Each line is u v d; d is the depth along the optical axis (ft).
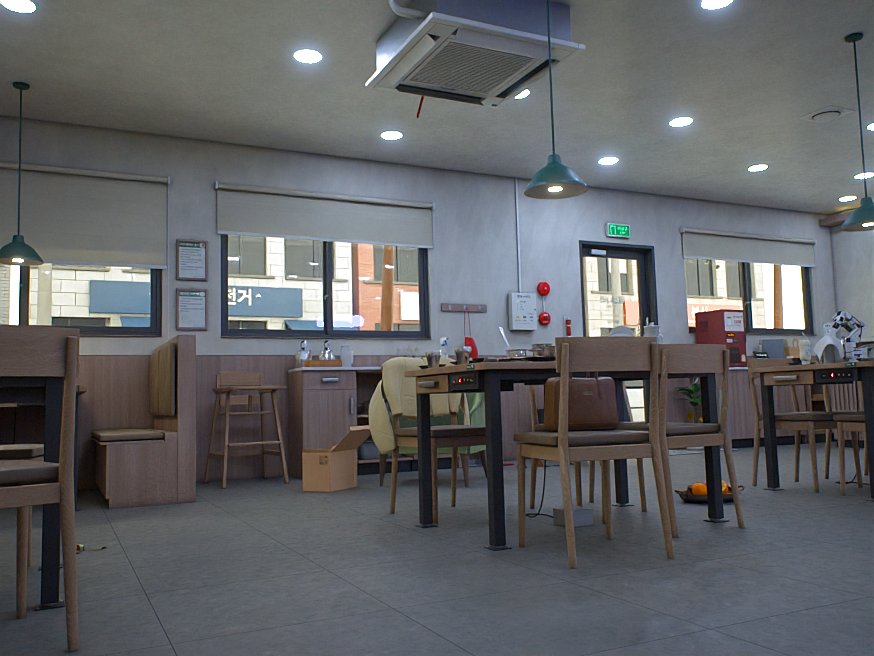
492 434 10.071
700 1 14.368
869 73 17.930
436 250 23.890
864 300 30.692
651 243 27.756
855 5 14.748
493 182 25.044
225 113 19.187
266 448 21.017
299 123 20.000
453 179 24.396
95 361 19.355
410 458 21.329
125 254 19.845
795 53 16.741
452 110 19.400
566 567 8.798
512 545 10.206
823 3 14.629
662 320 27.642
